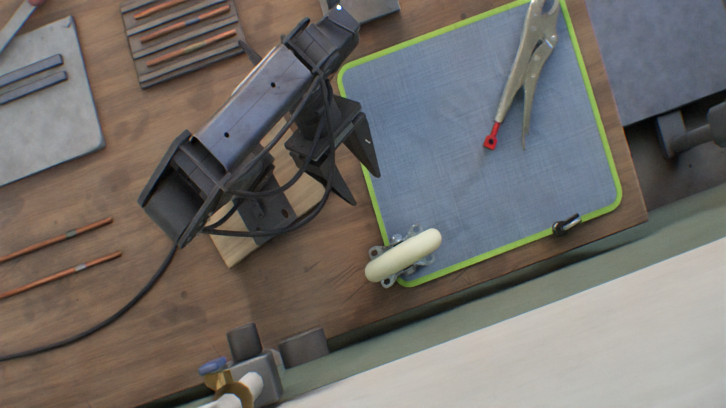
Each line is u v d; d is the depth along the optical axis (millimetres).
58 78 1886
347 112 1697
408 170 1899
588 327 1015
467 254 1892
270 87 1527
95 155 1908
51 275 1895
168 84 1912
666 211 2455
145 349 1894
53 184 1907
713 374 612
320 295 1895
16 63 1904
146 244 1901
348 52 1681
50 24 1907
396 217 1896
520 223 1893
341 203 1901
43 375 1894
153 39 1904
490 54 1906
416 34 1911
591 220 1896
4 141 1899
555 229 1852
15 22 1881
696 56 2713
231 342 1327
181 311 1896
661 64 2713
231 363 1126
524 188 1896
